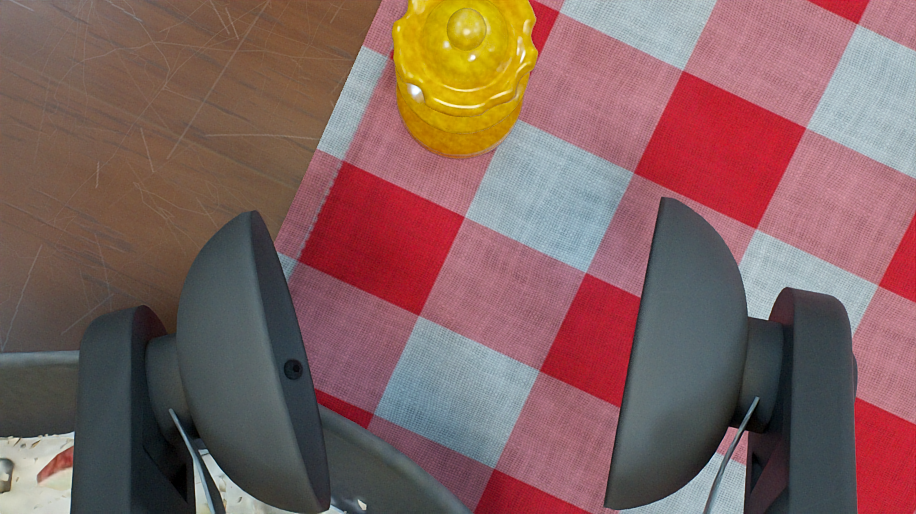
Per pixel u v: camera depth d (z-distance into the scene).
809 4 0.181
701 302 0.084
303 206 0.182
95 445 0.083
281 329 0.121
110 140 0.182
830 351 0.086
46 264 0.183
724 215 0.184
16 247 0.183
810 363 0.085
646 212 0.184
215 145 0.182
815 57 0.182
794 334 0.088
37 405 0.142
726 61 0.182
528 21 0.118
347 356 0.185
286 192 0.183
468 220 0.183
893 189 0.184
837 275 0.186
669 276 0.084
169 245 0.184
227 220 0.183
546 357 0.186
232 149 0.182
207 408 0.087
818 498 0.076
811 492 0.076
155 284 0.184
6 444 0.148
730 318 0.087
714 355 0.084
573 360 0.186
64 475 0.147
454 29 0.109
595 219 0.184
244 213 0.098
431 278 0.184
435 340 0.185
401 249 0.184
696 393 0.083
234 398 0.084
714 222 0.184
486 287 0.184
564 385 0.186
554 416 0.187
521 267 0.184
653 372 0.082
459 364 0.186
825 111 0.183
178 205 0.183
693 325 0.083
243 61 0.181
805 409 0.082
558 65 0.181
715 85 0.182
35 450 0.149
